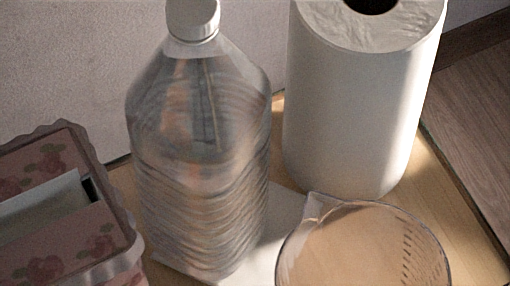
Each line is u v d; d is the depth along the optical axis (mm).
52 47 1379
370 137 861
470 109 1876
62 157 865
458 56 1911
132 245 825
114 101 1544
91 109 1534
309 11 783
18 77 1396
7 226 855
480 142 1845
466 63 1923
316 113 852
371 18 780
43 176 857
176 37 690
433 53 812
